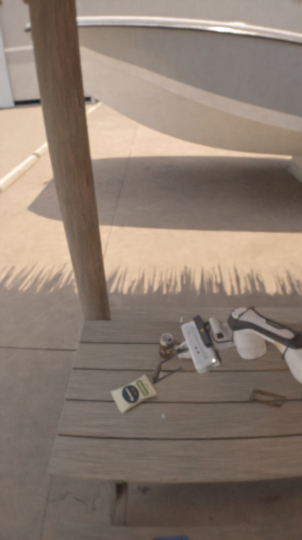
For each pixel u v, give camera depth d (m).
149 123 3.613
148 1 11.542
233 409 1.092
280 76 2.666
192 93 2.993
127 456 0.956
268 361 1.269
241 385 1.176
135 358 1.289
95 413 1.083
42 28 0.843
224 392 1.153
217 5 11.549
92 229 1.362
